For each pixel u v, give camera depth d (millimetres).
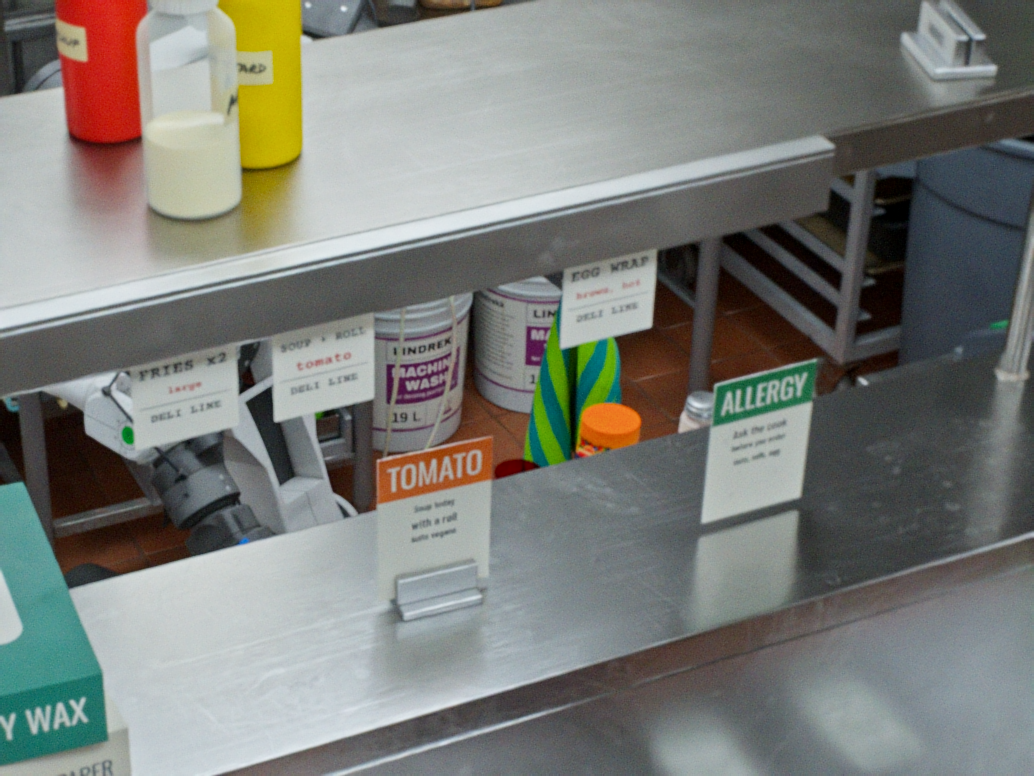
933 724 2104
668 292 4933
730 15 1814
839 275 4987
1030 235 2162
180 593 1967
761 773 2039
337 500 3136
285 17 1534
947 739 2124
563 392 2621
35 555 1775
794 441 2023
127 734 1706
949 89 1685
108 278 1458
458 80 1714
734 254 4665
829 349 4385
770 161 1593
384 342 4257
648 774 1977
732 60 1737
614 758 1948
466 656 1886
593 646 1894
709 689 1952
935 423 2179
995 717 2137
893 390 2231
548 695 1873
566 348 2600
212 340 1481
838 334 4339
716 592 1955
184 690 1854
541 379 2624
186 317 1463
